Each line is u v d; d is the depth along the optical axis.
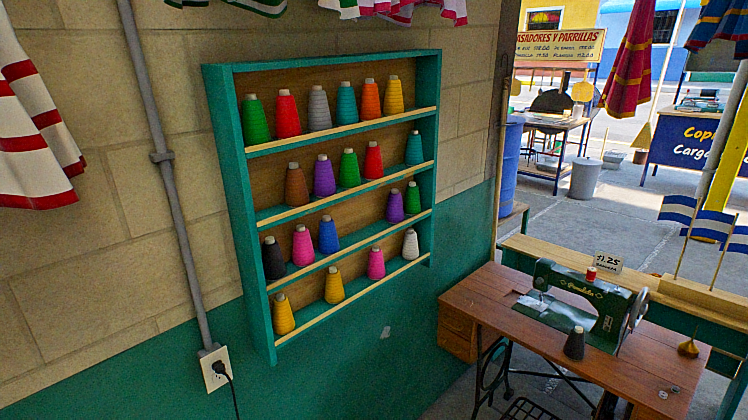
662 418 1.204
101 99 0.765
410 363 1.863
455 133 1.605
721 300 1.549
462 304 1.678
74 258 0.806
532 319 1.583
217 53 0.886
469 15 1.460
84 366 0.876
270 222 0.982
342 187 1.188
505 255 2.110
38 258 0.767
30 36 0.678
